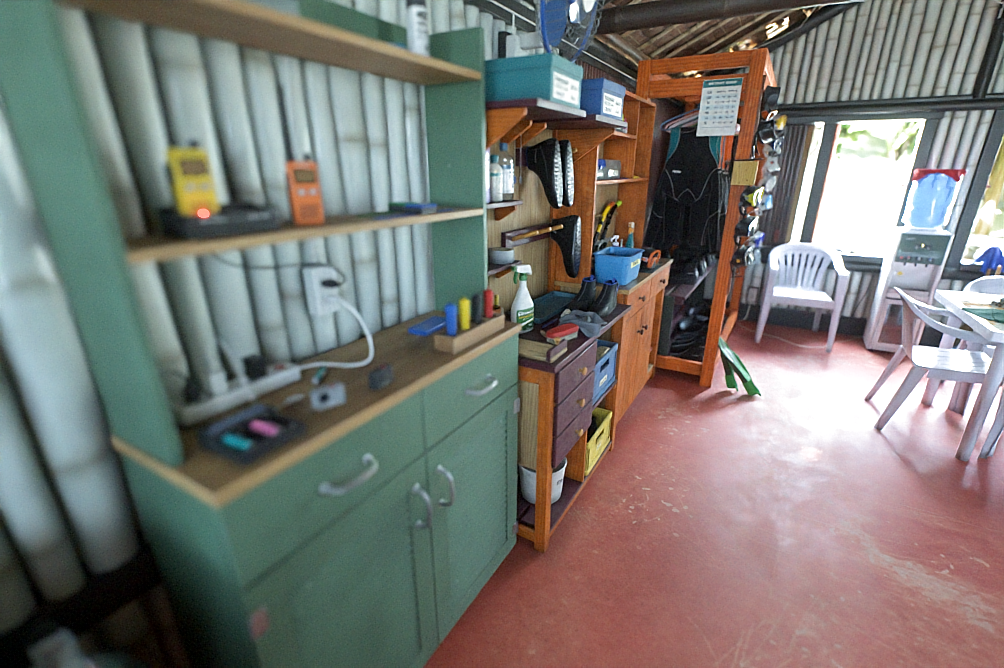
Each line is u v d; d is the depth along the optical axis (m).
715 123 2.755
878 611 1.599
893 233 3.751
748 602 1.630
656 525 1.979
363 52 0.989
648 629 1.532
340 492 0.892
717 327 3.082
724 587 1.688
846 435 2.658
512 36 1.661
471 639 1.497
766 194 4.353
